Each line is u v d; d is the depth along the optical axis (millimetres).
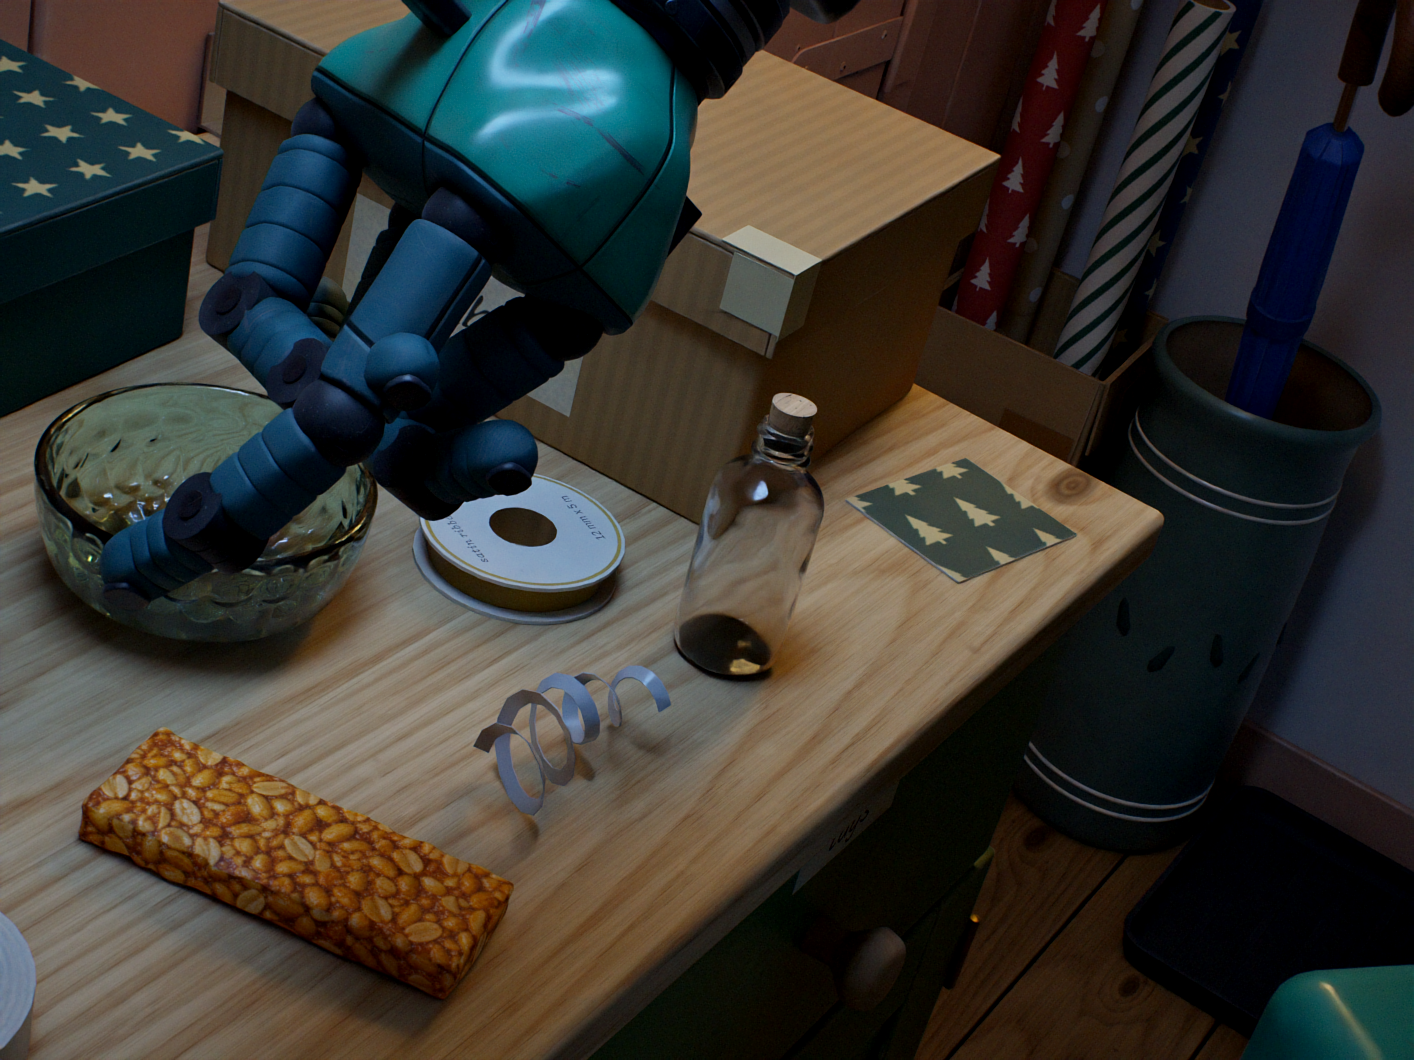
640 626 783
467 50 473
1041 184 1856
